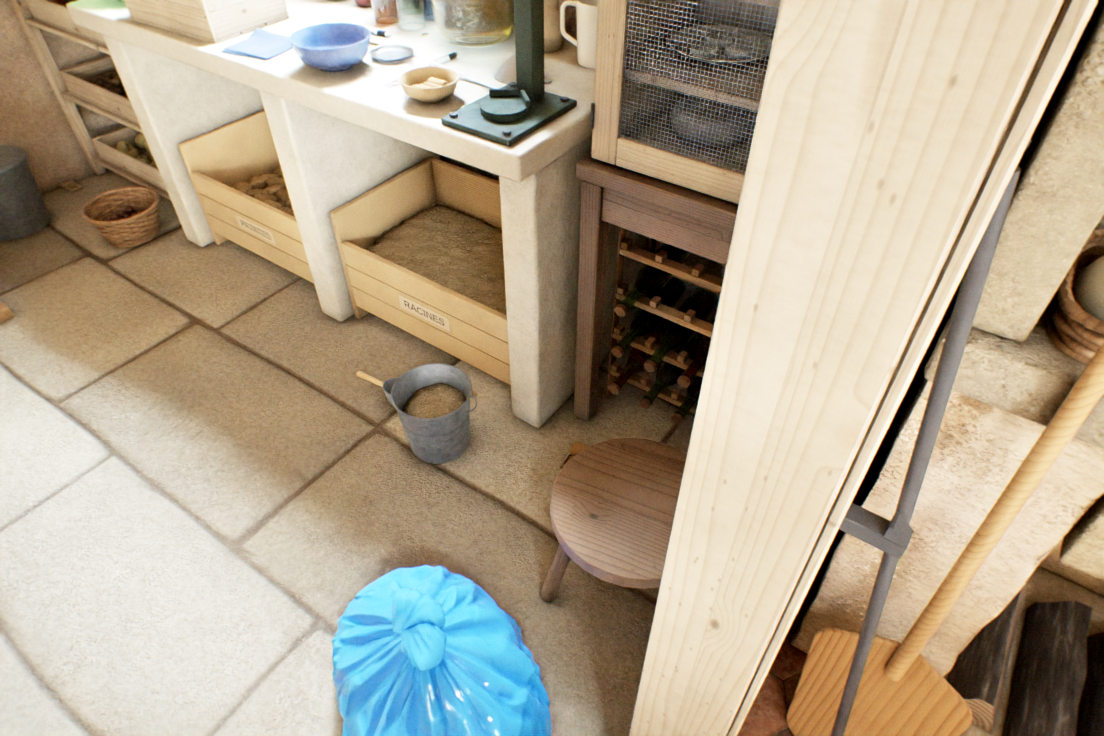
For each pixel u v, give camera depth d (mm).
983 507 1020
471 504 1778
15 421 1992
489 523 1736
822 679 1249
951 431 984
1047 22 299
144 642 1514
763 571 630
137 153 2932
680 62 1244
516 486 1819
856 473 529
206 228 2614
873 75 350
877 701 1195
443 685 1177
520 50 1429
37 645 1510
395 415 2011
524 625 1540
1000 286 826
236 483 1829
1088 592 1574
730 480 587
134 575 1633
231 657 1489
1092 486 908
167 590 1605
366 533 1716
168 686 1445
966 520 1050
